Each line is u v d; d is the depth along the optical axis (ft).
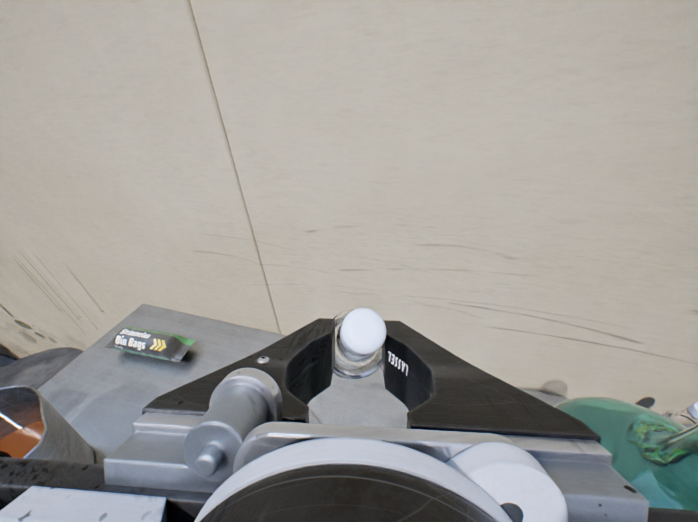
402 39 0.893
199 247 1.790
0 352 5.402
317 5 0.908
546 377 1.534
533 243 1.138
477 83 0.900
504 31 0.813
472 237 1.202
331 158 1.189
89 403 1.652
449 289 1.393
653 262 1.045
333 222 1.372
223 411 0.172
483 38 0.835
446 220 1.193
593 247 1.078
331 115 1.090
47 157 1.733
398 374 0.376
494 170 1.028
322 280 1.626
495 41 0.831
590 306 1.220
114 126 1.439
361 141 1.112
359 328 0.367
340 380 1.680
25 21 1.252
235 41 1.042
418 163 1.095
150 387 1.715
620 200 0.964
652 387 1.364
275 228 1.506
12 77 1.456
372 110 1.036
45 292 2.992
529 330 1.389
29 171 1.869
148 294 2.341
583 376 1.453
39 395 1.185
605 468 0.182
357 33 0.919
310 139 1.169
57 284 2.780
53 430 1.139
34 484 0.186
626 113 0.835
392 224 1.281
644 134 0.850
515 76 0.862
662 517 0.168
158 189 1.603
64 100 1.440
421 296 1.472
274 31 0.986
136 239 1.945
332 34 0.941
